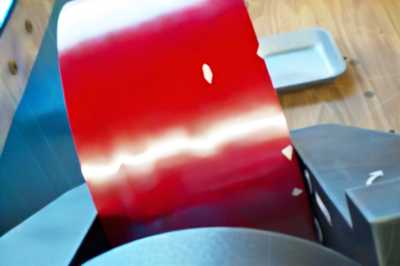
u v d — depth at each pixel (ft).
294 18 2.508
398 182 0.248
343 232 0.290
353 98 2.059
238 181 0.388
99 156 0.391
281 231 0.407
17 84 0.645
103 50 0.414
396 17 2.382
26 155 0.646
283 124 0.381
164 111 0.389
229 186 0.389
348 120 1.980
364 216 0.224
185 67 0.393
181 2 0.423
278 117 0.381
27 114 0.662
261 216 0.399
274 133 0.381
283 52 2.320
